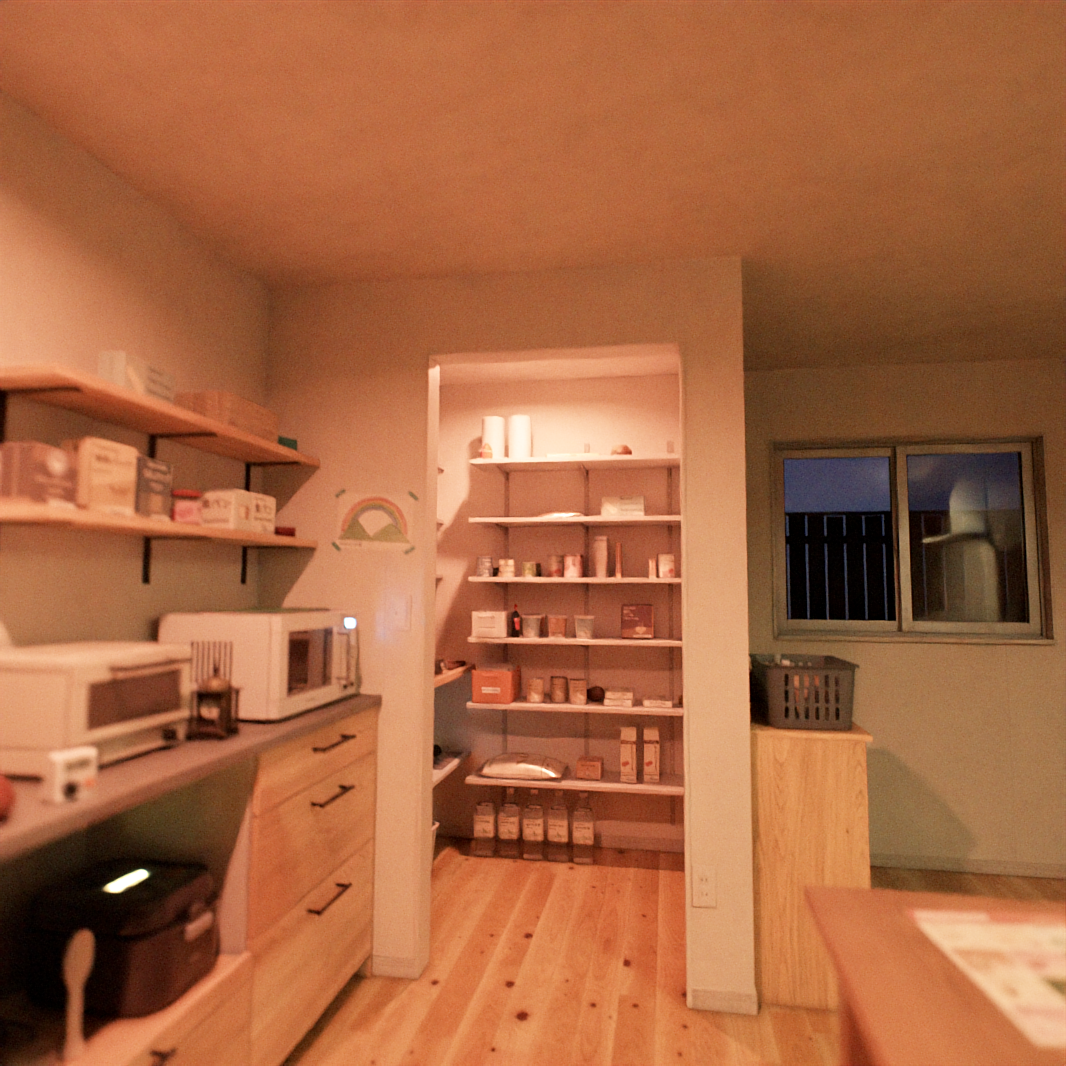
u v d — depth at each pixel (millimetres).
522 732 3627
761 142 1736
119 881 1556
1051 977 1020
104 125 1686
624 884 3066
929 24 1370
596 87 1548
